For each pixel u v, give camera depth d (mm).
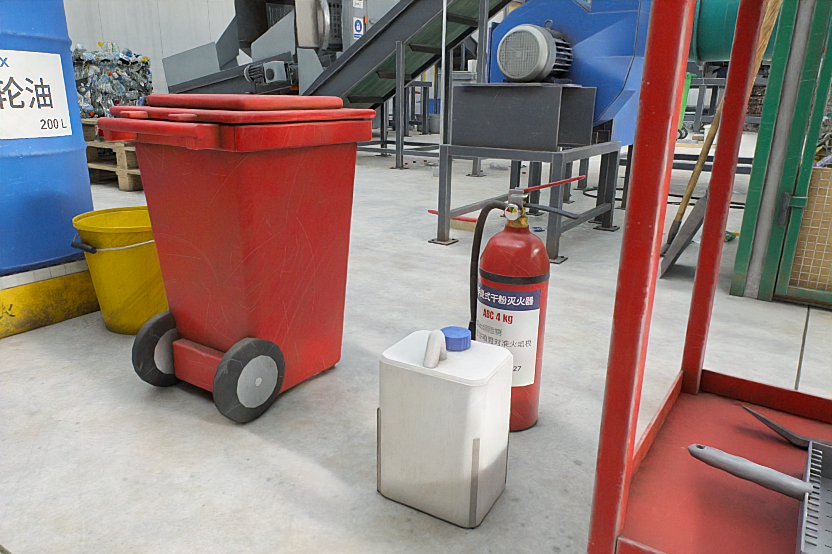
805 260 1926
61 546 882
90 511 954
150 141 1155
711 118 10474
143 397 1302
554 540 904
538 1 2680
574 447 1140
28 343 1569
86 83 4314
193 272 1226
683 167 3985
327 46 7462
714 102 11535
